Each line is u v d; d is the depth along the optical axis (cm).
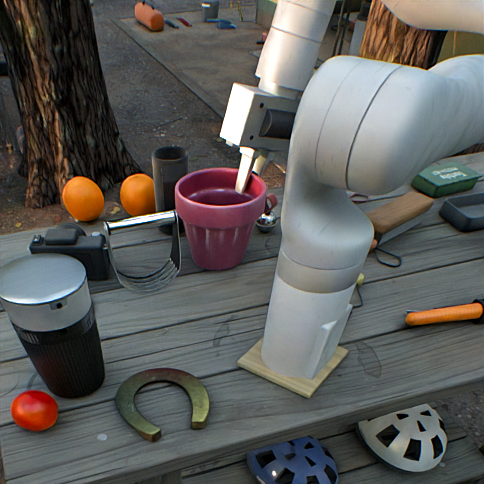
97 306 70.2
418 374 59.8
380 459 111.4
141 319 68.1
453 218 81.1
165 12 519.5
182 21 488.8
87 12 201.1
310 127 35.4
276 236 81.4
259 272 74.7
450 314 63.2
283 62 56.4
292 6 52.8
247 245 79.8
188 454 53.0
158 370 60.6
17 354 64.0
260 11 467.3
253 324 66.8
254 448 56.8
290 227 42.7
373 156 33.9
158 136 303.5
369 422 112.8
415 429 106.0
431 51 182.8
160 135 304.5
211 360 62.4
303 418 55.8
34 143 229.6
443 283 71.8
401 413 108.7
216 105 334.5
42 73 205.1
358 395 57.8
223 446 53.8
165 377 59.5
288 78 57.5
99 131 235.8
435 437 106.8
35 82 209.3
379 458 111.5
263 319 67.4
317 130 35.2
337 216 42.8
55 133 225.4
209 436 54.4
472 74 39.4
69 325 47.1
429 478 111.1
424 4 51.1
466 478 111.1
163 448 53.5
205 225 66.0
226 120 61.9
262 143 64.0
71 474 51.6
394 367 60.7
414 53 182.4
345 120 33.7
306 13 52.8
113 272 75.7
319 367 57.5
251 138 62.0
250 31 461.2
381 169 34.4
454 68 40.3
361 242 42.6
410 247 78.2
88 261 70.8
